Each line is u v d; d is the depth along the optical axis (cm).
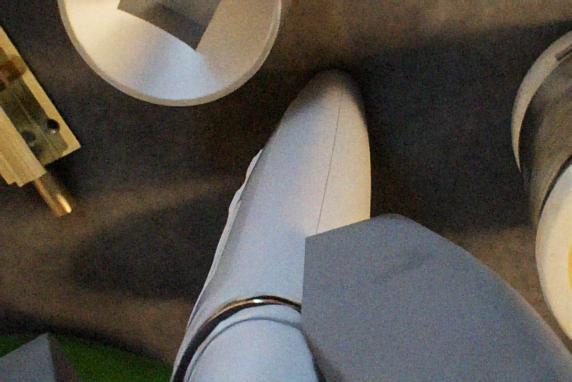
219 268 14.9
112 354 25.0
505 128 23.6
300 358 13.1
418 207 24.8
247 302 13.4
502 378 8.5
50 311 27.8
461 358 9.0
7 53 24.2
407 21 22.7
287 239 14.7
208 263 26.4
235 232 15.7
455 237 25.1
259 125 24.3
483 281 10.2
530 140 20.7
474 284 10.1
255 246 14.7
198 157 25.0
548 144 19.2
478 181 24.3
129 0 19.8
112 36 19.2
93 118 24.8
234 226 16.1
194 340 13.8
